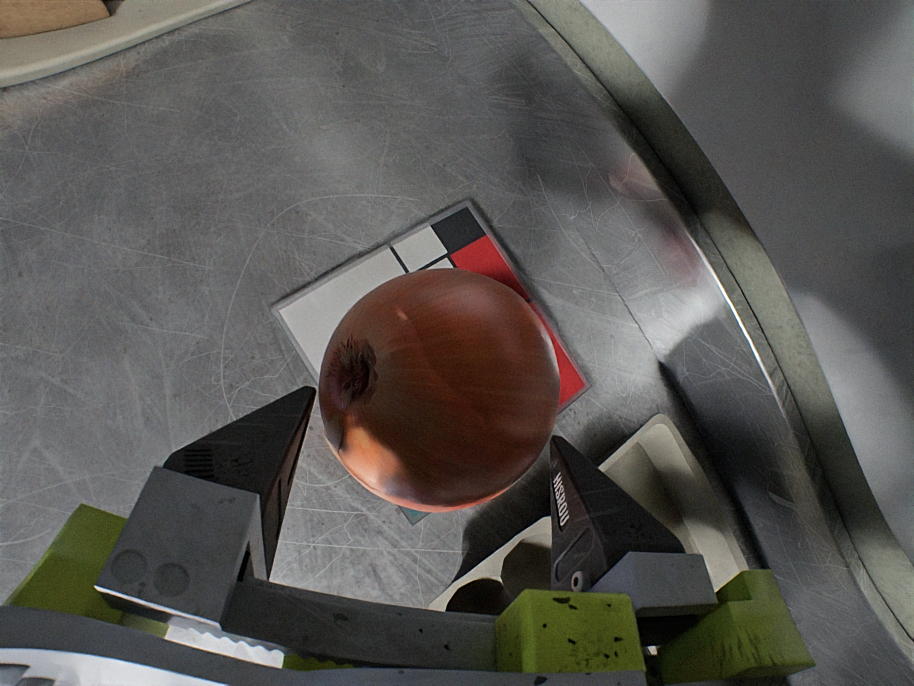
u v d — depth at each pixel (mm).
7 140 261
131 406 260
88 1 267
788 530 315
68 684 68
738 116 153
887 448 162
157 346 272
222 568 70
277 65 327
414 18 366
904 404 147
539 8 280
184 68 306
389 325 122
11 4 250
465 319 123
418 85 356
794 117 133
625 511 123
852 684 332
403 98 350
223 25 321
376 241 323
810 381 262
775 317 266
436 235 330
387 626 74
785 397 275
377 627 73
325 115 330
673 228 283
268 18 333
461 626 77
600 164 305
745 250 263
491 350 121
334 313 302
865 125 116
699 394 343
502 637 74
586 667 63
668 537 114
